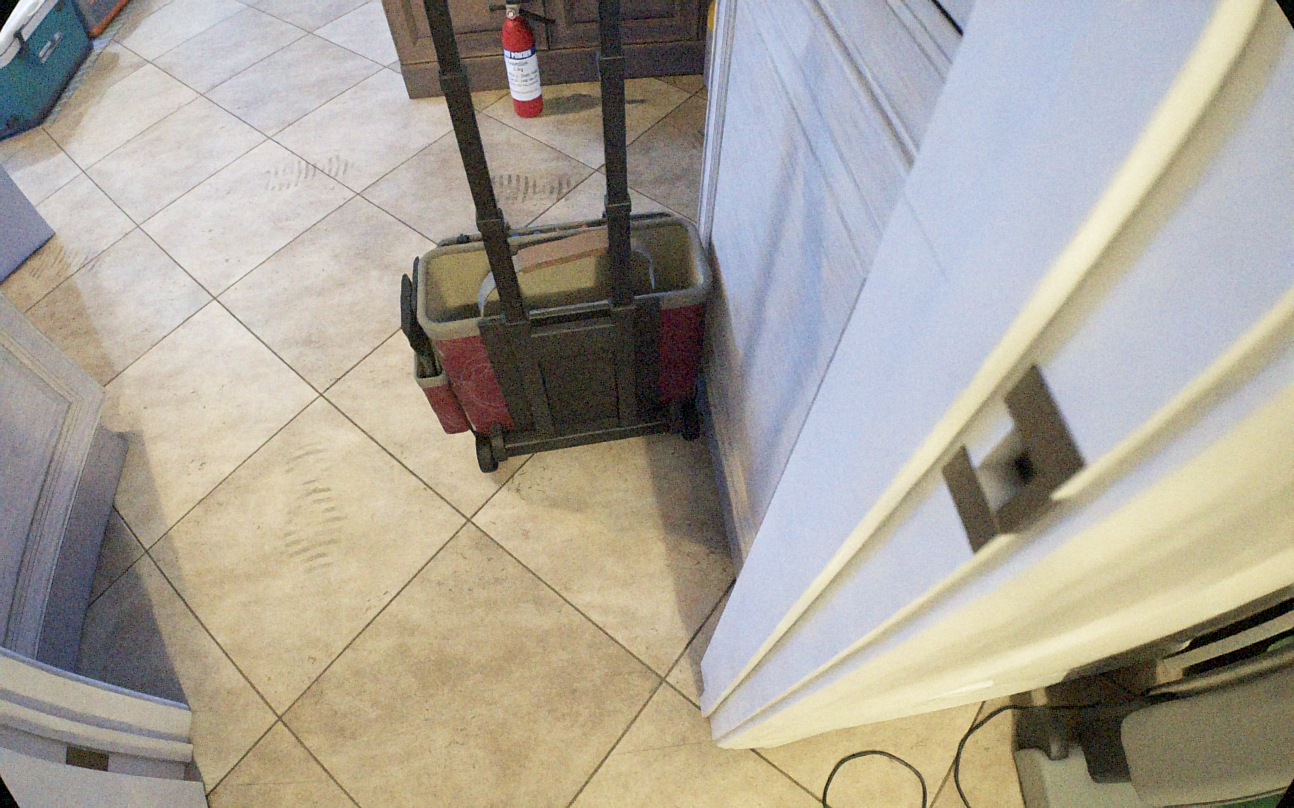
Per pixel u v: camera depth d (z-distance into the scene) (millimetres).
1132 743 755
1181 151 108
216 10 2295
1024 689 955
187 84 2001
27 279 1529
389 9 1664
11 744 601
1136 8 100
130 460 1244
